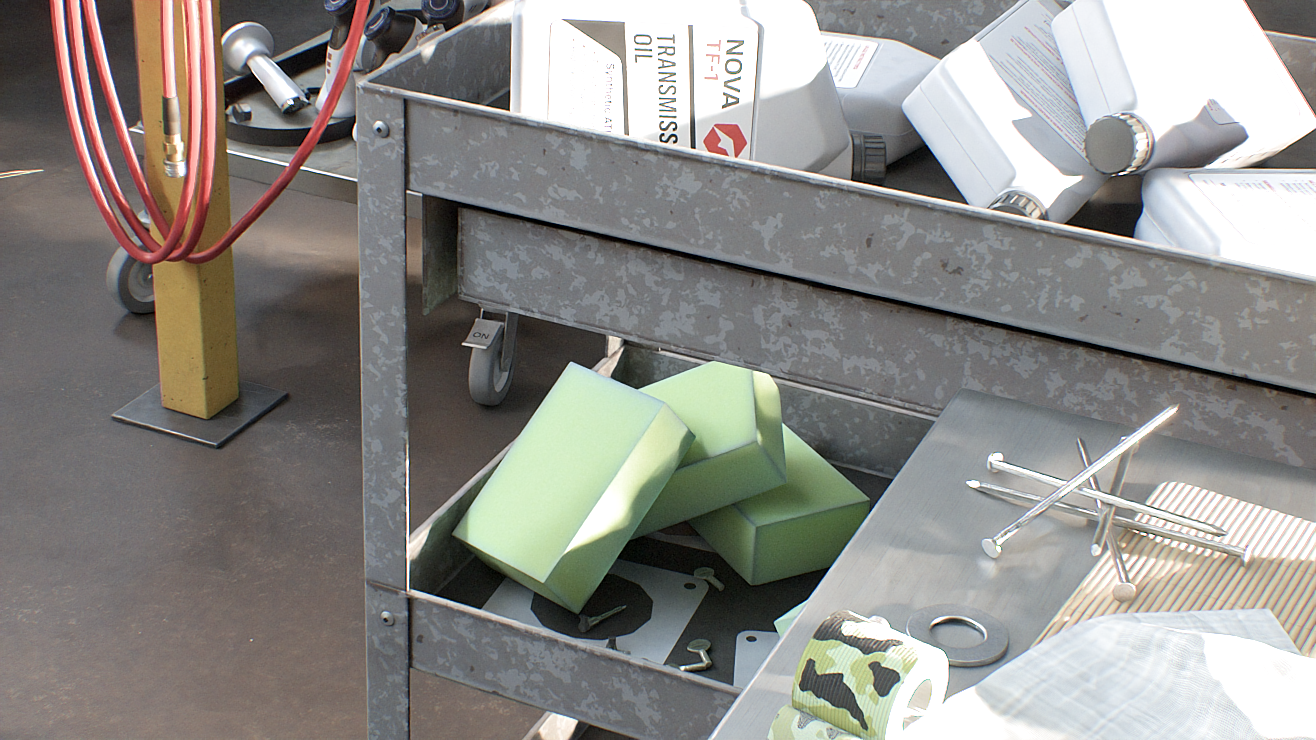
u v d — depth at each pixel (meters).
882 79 1.530
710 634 1.704
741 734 0.965
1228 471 1.210
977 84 1.393
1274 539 1.137
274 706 2.384
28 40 4.420
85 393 3.032
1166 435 1.326
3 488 2.785
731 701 1.526
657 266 1.435
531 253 1.474
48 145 3.891
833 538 1.790
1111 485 1.159
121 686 2.404
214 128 2.707
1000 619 1.061
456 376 3.133
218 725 2.347
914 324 1.370
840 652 0.940
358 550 2.687
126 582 2.597
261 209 2.792
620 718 1.578
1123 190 1.518
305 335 3.233
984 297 1.311
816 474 1.826
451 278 1.538
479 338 2.963
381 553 1.608
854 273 1.342
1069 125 1.431
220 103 2.808
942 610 1.059
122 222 3.589
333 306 3.330
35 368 3.095
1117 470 1.176
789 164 1.440
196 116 2.668
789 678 1.007
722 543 1.803
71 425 2.946
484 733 2.356
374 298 1.511
